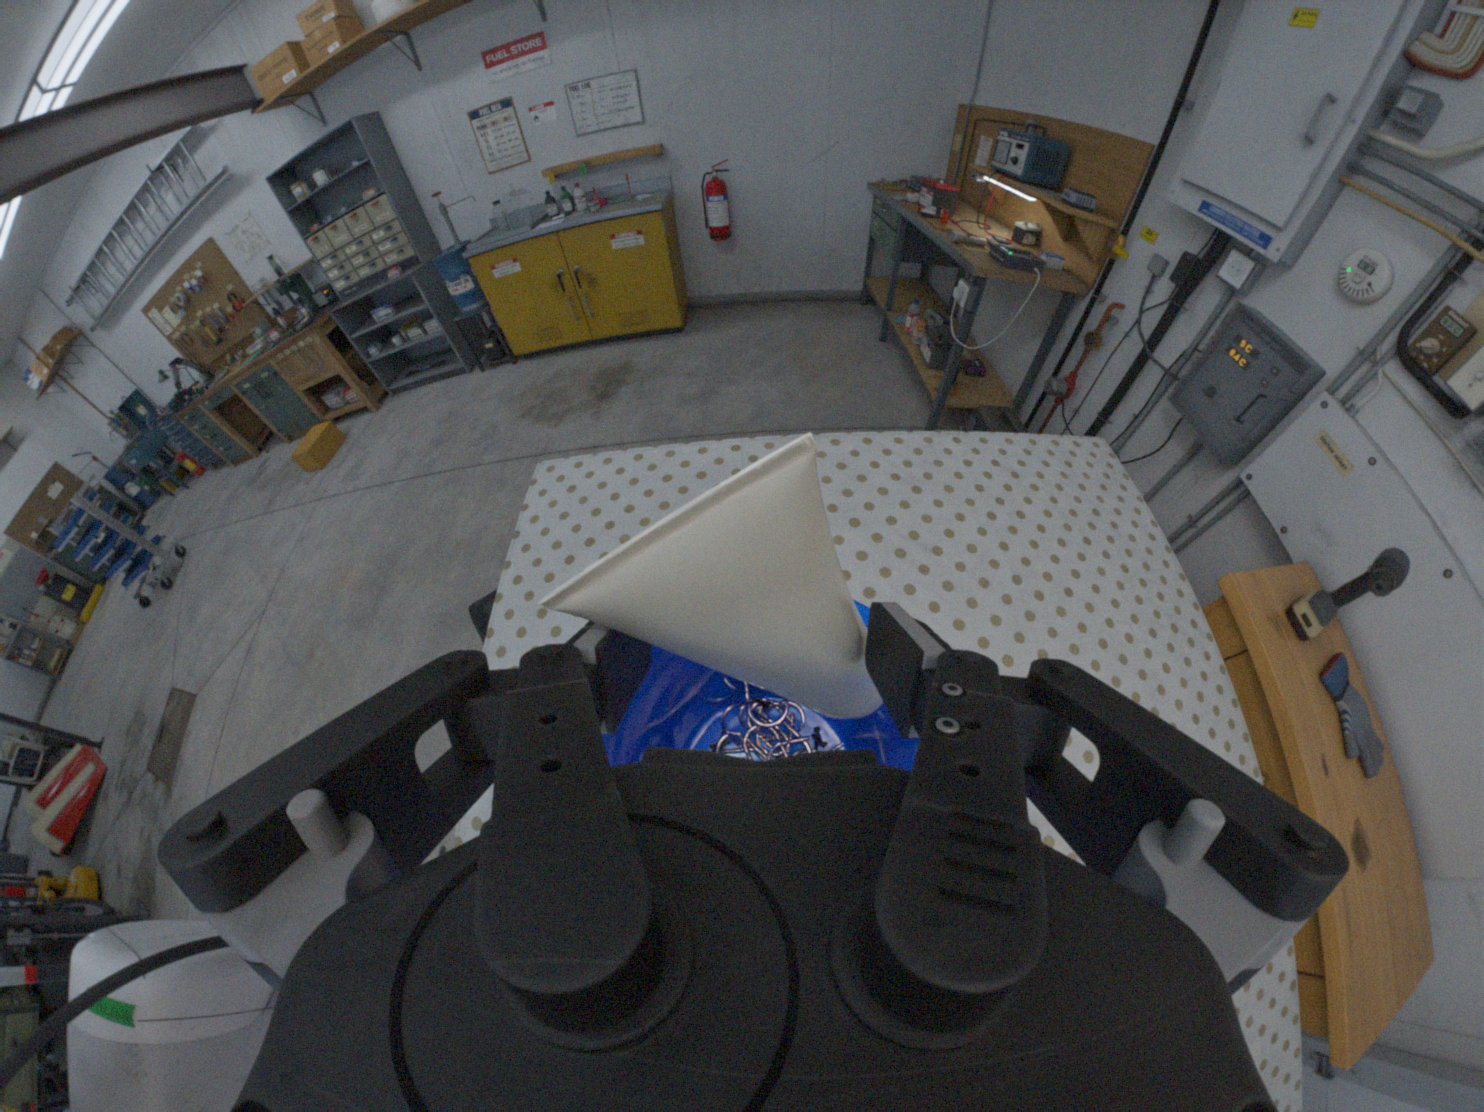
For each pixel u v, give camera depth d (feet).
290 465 7.526
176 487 8.510
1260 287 1.647
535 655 0.228
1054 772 0.205
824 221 7.236
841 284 8.594
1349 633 1.248
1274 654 1.303
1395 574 0.739
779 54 4.264
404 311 6.641
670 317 7.754
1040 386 5.148
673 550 0.229
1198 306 2.317
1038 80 2.949
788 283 8.576
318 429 7.031
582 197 5.852
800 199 6.807
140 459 6.187
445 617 4.909
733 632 0.262
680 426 6.586
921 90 4.666
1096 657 1.603
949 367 5.022
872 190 6.203
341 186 4.451
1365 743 0.883
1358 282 0.848
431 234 6.088
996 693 0.193
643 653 0.356
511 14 2.964
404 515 5.996
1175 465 2.959
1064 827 0.169
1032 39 2.622
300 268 5.541
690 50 4.126
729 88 4.796
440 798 0.172
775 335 8.058
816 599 0.271
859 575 1.892
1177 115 1.561
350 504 6.322
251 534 6.252
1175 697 1.449
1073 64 2.327
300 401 7.102
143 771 2.998
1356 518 1.192
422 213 5.642
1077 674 0.206
